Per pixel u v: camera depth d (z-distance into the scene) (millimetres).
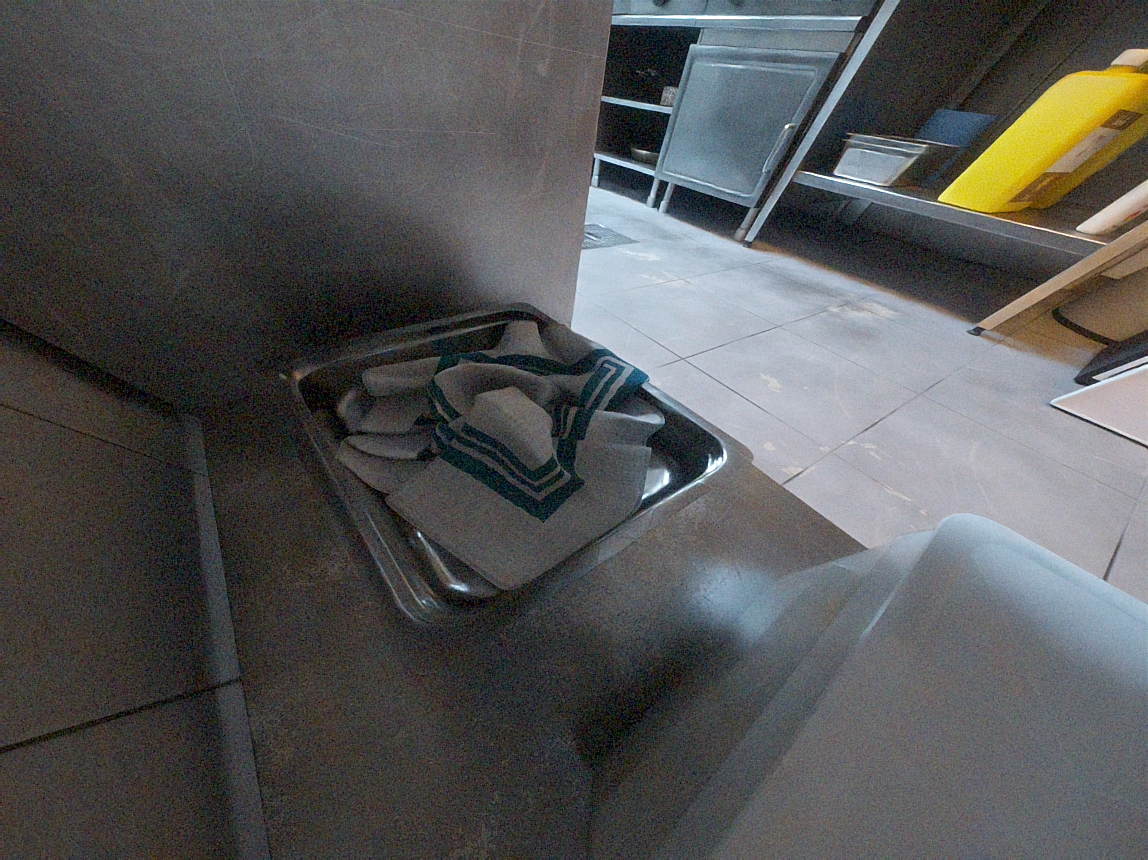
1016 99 1208
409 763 182
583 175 328
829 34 903
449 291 363
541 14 222
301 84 198
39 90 161
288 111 204
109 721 163
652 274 1095
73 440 235
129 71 168
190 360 294
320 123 215
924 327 1001
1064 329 1081
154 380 294
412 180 264
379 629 223
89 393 272
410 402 315
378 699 199
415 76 218
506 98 250
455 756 185
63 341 242
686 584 260
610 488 270
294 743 183
